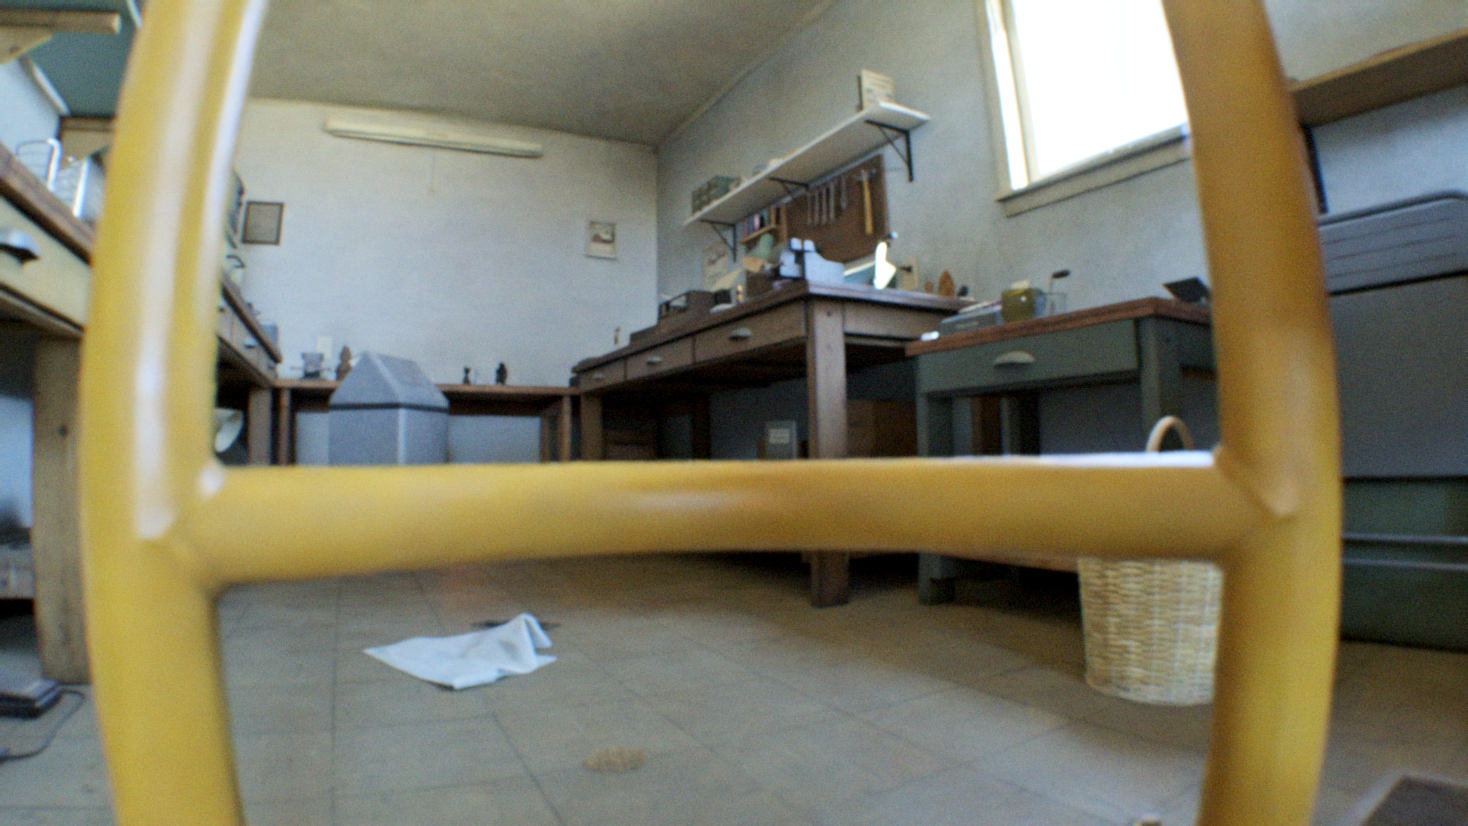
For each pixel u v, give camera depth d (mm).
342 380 3068
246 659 1178
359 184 3674
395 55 3170
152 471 348
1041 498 496
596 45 3232
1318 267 395
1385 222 1113
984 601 1759
